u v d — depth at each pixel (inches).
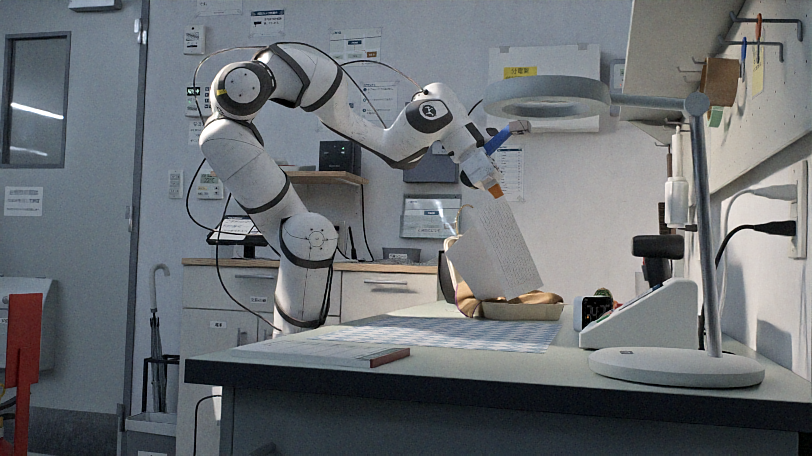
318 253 57.83
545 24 113.46
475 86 115.68
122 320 129.08
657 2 48.97
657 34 55.77
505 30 114.94
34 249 134.25
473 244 64.22
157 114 129.31
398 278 97.94
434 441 33.76
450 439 33.59
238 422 36.17
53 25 135.55
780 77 37.87
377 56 119.81
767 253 46.14
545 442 32.55
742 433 30.62
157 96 129.48
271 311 102.15
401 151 65.75
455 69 116.60
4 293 132.24
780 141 37.61
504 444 32.98
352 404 34.80
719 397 29.79
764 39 41.64
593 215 110.37
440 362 37.03
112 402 128.81
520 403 31.70
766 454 30.36
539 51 110.12
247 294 103.15
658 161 108.46
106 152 131.49
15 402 83.08
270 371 34.58
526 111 38.66
